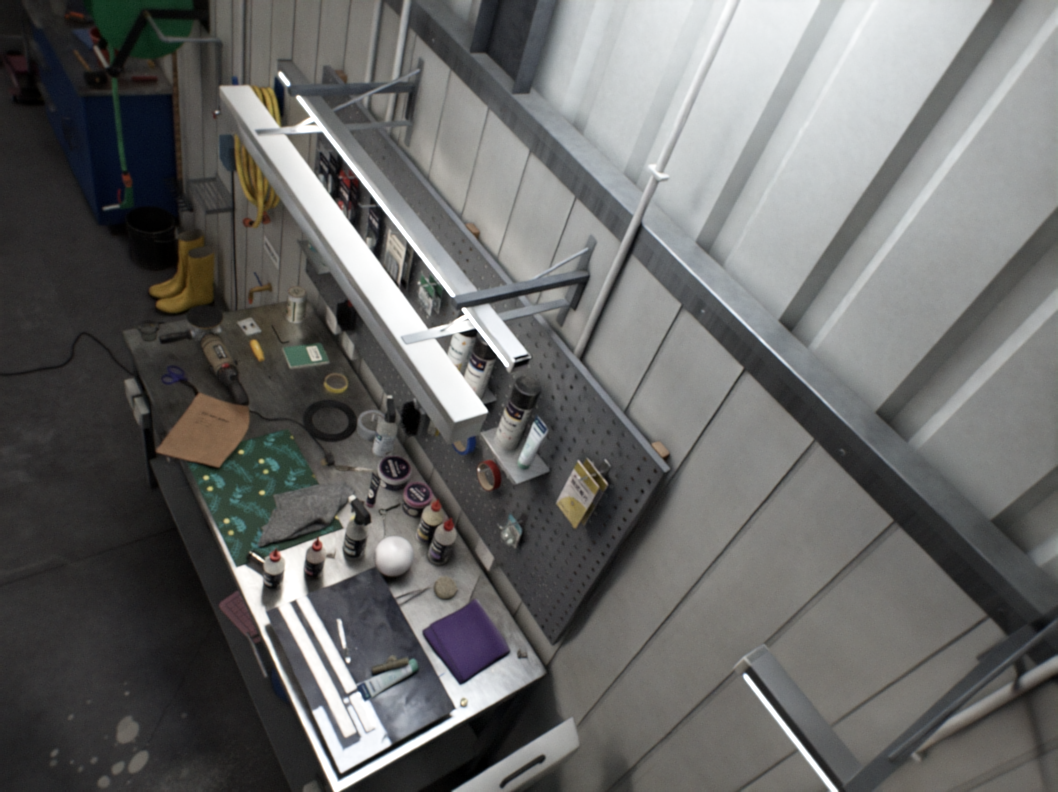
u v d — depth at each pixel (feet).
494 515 7.712
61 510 10.711
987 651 4.106
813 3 4.245
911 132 4.033
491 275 6.666
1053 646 3.828
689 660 6.112
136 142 13.524
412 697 7.144
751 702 5.669
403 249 7.435
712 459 5.356
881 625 4.605
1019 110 3.601
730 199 5.078
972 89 3.817
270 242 11.318
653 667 6.514
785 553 5.051
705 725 6.160
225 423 8.785
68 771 8.709
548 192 6.025
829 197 4.457
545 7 5.655
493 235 6.766
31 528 10.430
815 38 4.346
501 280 6.565
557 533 6.876
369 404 9.573
